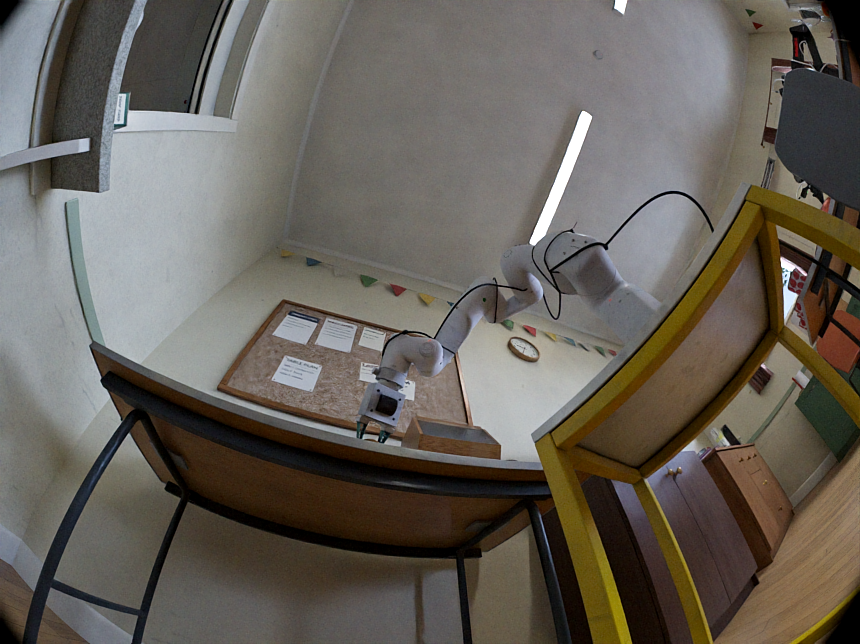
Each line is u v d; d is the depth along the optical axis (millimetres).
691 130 1968
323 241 2740
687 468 850
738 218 161
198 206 1168
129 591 281
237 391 1092
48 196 286
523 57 1834
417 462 477
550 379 2092
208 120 926
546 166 2396
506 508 614
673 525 575
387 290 2487
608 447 333
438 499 561
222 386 1076
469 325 766
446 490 472
